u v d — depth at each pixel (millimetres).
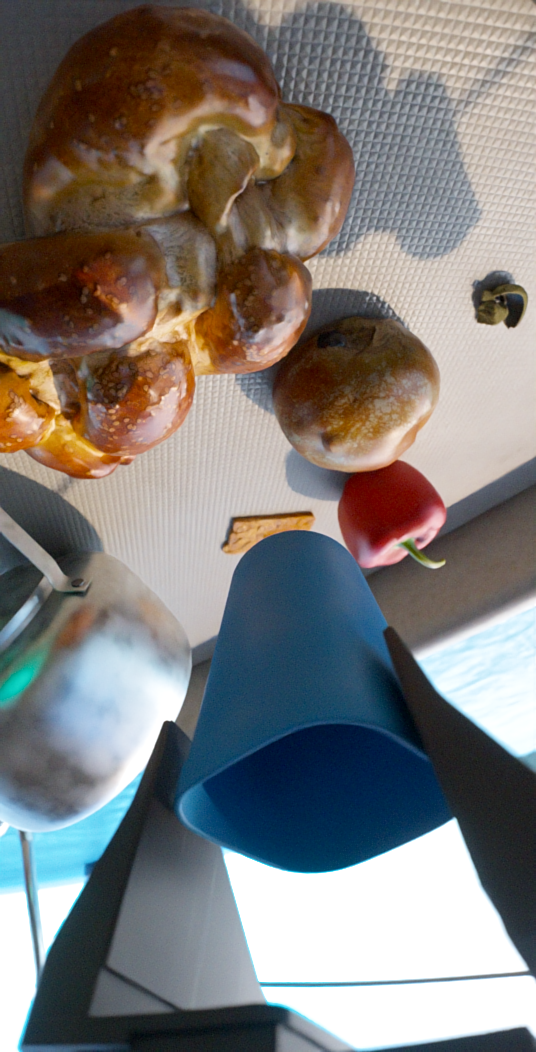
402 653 119
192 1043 70
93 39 128
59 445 250
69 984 89
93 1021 80
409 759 145
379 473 385
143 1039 75
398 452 302
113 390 207
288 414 293
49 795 286
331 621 136
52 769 281
